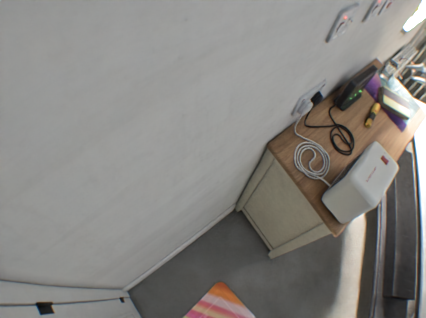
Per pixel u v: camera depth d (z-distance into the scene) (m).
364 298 1.492
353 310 1.458
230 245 1.573
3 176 0.244
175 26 0.267
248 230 1.620
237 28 0.338
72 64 0.216
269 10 0.350
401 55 1.644
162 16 0.245
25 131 0.228
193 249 1.542
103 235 0.573
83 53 0.215
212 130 0.545
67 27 0.186
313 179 0.906
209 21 0.294
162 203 0.683
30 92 0.203
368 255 1.612
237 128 0.635
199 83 0.383
